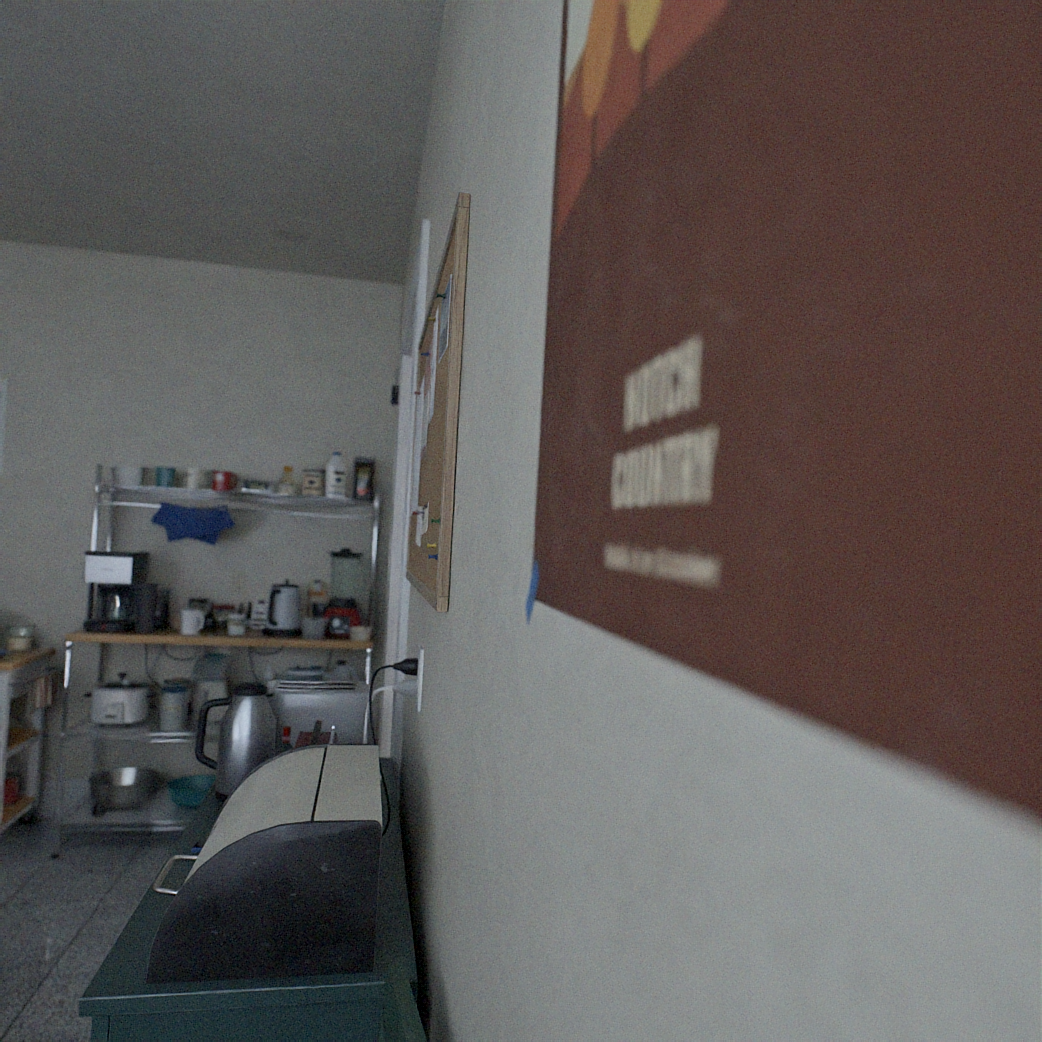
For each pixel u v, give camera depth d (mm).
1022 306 140
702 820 259
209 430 3825
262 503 3866
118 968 963
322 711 1731
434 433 1316
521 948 511
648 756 309
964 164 156
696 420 278
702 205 280
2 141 2699
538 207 595
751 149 245
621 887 331
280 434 3888
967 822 147
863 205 188
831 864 188
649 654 314
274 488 3878
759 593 228
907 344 170
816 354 204
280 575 3877
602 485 386
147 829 3272
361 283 3974
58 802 3208
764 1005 214
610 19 411
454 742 917
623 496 353
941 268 161
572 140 488
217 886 947
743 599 237
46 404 3689
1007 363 143
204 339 3827
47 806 3647
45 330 3693
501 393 720
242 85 2283
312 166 2765
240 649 3836
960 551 152
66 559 3695
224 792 1563
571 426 452
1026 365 139
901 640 167
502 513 678
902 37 176
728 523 249
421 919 1192
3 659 3237
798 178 217
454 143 1396
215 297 3840
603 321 397
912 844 162
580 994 380
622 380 362
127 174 2904
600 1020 348
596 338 408
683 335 292
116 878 3056
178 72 2235
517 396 638
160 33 2062
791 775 208
